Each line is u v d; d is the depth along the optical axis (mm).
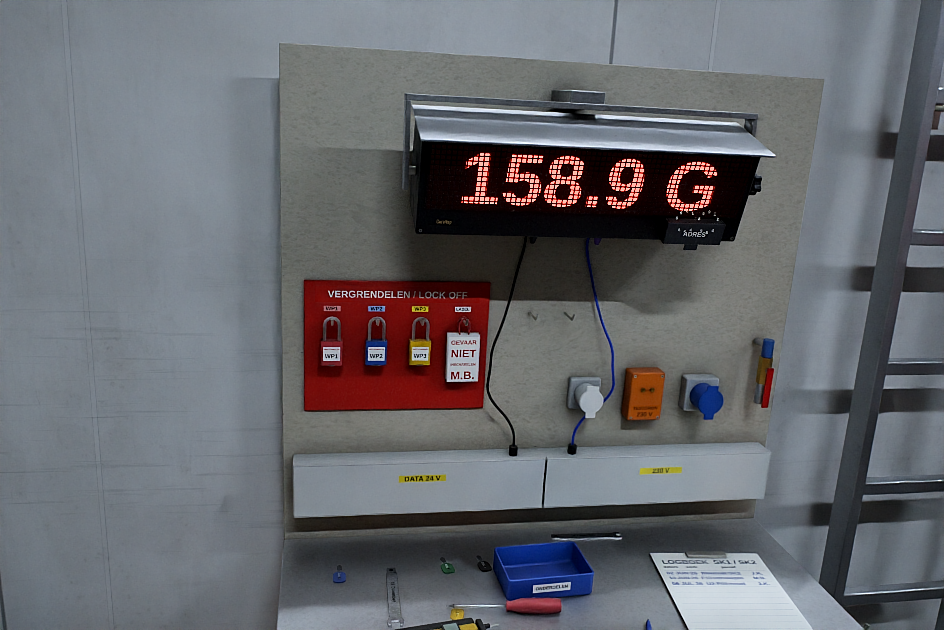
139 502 1574
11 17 1310
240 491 1605
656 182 1309
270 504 1624
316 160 1386
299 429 1513
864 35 1578
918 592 1808
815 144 1622
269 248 1485
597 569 1526
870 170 1659
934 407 1852
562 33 1474
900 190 1552
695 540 1648
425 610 1376
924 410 1849
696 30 1516
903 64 1609
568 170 1273
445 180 1251
